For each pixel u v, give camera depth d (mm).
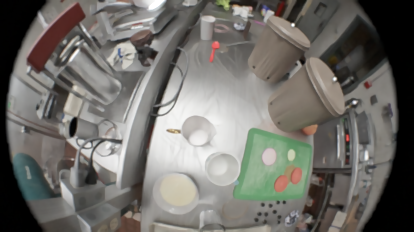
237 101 393
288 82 275
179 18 588
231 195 297
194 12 527
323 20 660
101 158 308
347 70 767
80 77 181
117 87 353
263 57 342
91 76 216
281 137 344
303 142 339
